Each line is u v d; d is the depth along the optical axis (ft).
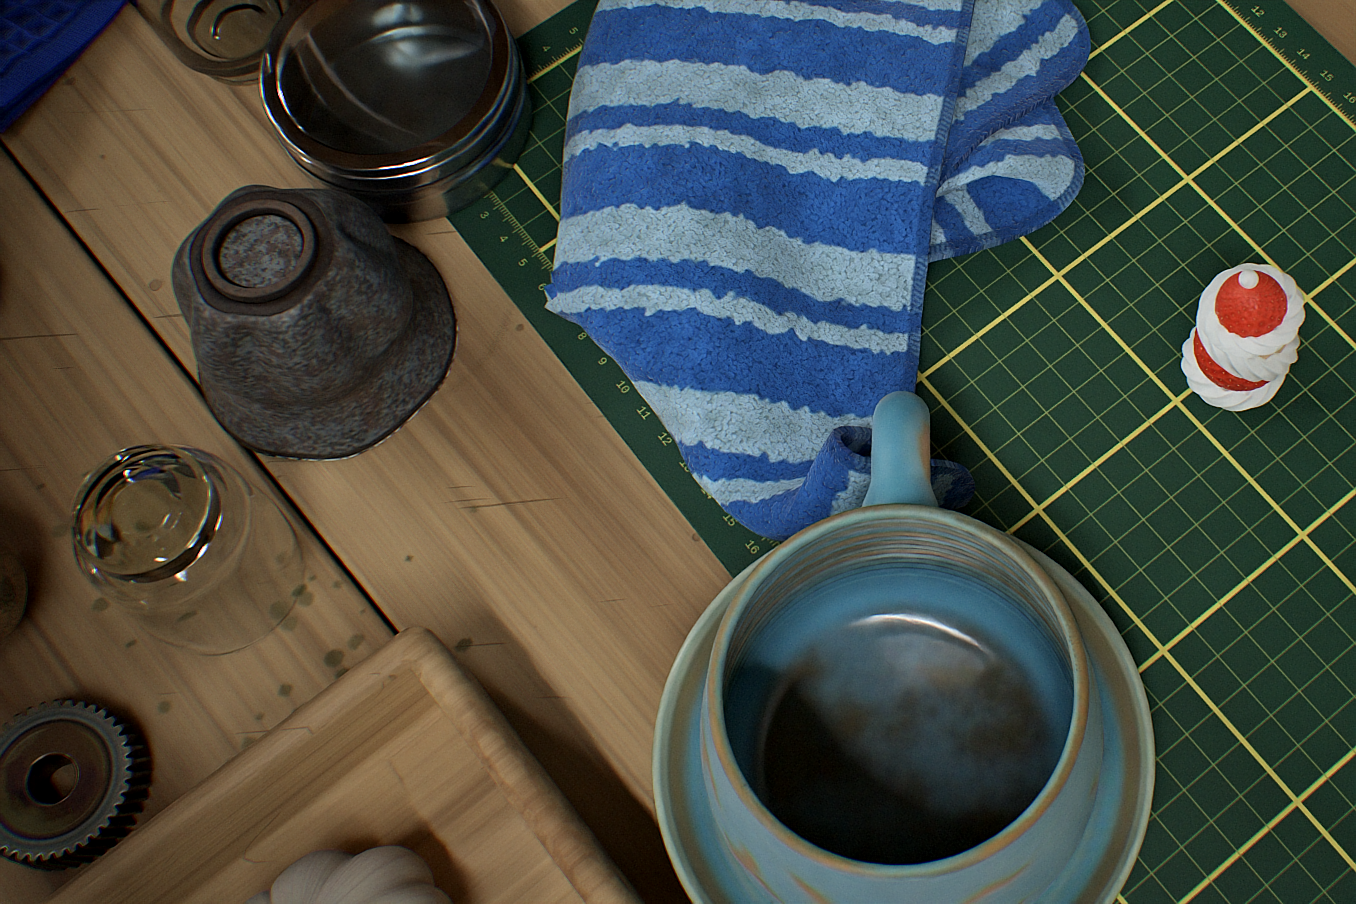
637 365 1.616
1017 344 1.687
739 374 1.607
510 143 1.736
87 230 1.757
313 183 1.732
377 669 1.426
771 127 1.706
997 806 1.460
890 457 1.353
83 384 1.690
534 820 1.379
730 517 1.619
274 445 1.647
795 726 1.488
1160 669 1.559
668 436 1.652
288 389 1.566
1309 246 1.728
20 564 1.562
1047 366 1.678
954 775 1.470
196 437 1.667
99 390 1.687
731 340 1.611
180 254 1.544
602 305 1.629
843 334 1.656
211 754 1.546
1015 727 1.486
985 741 1.482
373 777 1.511
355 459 1.657
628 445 1.654
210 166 1.786
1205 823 1.505
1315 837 1.500
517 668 1.575
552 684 1.569
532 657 1.579
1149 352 1.683
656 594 1.602
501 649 1.582
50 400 1.683
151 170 1.785
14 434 1.669
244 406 1.632
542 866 1.480
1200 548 1.604
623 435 1.652
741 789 1.224
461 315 1.717
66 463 1.657
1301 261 1.722
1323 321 1.695
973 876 1.228
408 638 1.436
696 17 1.762
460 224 1.744
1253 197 1.751
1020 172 1.692
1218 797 1.514
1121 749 1.479
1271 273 1.560
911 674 1.505
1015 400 1.664
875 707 1.494
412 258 1.715
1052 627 1.396
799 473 1.591
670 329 1.611
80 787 1.497
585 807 1.525
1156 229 1.737
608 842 1.513
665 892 1.496
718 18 1.762
